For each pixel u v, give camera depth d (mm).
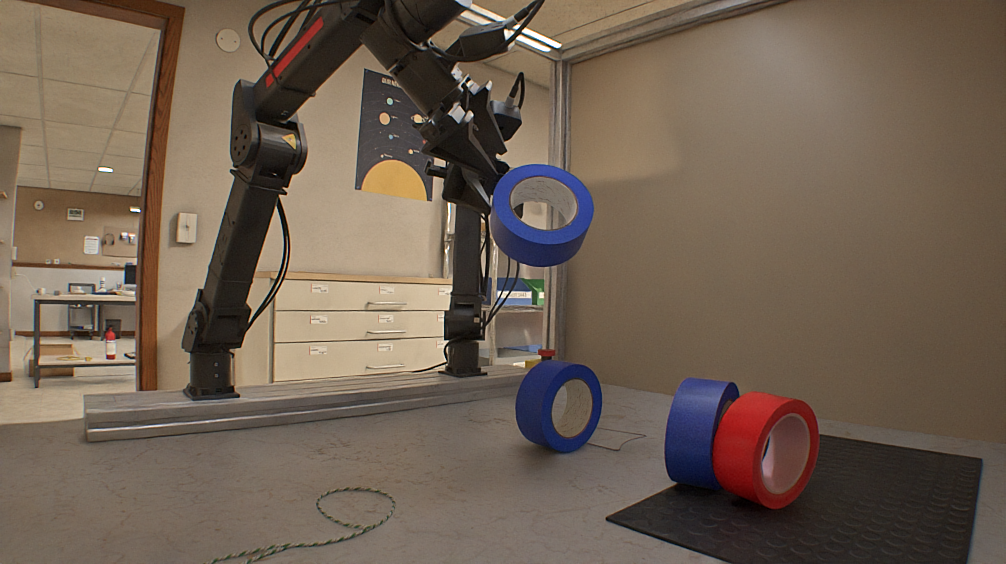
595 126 1281
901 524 433
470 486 572
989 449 646
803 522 458
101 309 7134
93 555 342
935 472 563
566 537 453
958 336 726
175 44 1953
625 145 1217
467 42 515
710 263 1059
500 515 498
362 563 390
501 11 2450
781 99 950
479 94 610
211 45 2065
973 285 712
